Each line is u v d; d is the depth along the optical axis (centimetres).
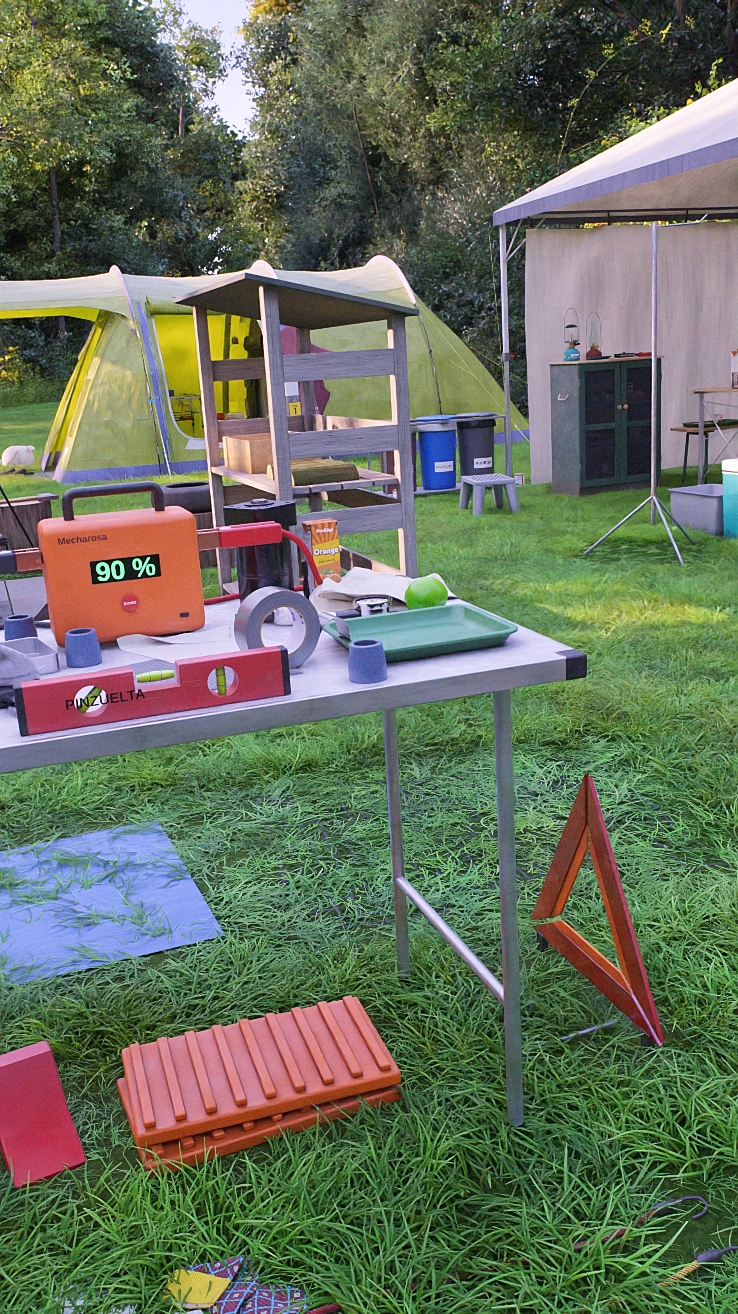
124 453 1084.1
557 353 810.0
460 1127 157.7
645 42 1693.0
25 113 3954.3
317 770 301.7
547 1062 167.5
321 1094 162.0
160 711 121.5
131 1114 164.6
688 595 456.4
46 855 259.6
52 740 116.0
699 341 842.5
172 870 247.2
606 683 342.1
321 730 330.6
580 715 326.7
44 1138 160.1
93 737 117.3
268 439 457.7
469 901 225.3
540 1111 160.2
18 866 254.7
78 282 1149.4
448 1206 142.2
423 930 210.6
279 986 190.4
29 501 636.3
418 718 326.9
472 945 206.4
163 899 234.1
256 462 457.6
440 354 1189.4
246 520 164.3
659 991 187.3
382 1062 165.8
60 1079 176.0
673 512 638.7
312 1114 162.1
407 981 196.0
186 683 121.7
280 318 479.9
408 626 151.3
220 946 213.6
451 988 190.4
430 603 156.5
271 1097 160.8
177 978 201.4
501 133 1907.5
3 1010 197.0
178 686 121.5
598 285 806.6
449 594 168.3
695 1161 149.5
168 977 204.8
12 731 119.4
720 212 824.5
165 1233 138.2
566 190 681.8
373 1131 157.2
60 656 149.7
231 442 479.9
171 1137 156.4
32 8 4544.9
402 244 2304.2
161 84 4738.4
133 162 4667.9
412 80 2107.3
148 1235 140.0
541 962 200.8
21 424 2449.5
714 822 254.1
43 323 4681.3
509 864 146.9
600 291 807.6
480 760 302.3
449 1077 168.0
